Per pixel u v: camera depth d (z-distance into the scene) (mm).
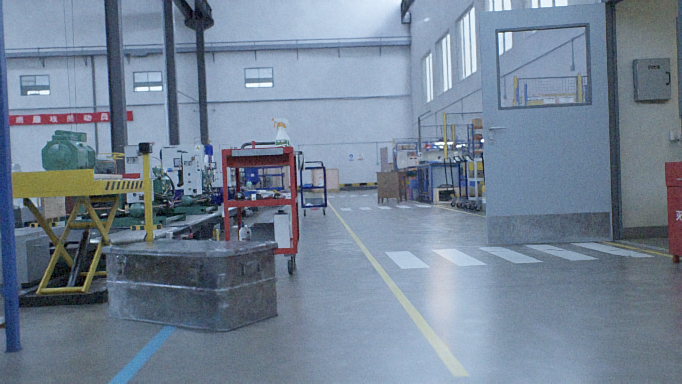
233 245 2941
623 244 5181
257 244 2941
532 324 2616
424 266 4401
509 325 2615
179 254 2806
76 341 2651
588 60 5378
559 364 2064
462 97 22676
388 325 2704
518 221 5490
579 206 5422
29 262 4167
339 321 2818
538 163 5457
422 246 5645
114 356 2390
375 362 2172
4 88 2511
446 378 1970
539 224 5468
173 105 25189
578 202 5422
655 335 2368
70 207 5823
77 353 2456
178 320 2840
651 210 5590
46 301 3482
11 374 2210
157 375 2127
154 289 2908
